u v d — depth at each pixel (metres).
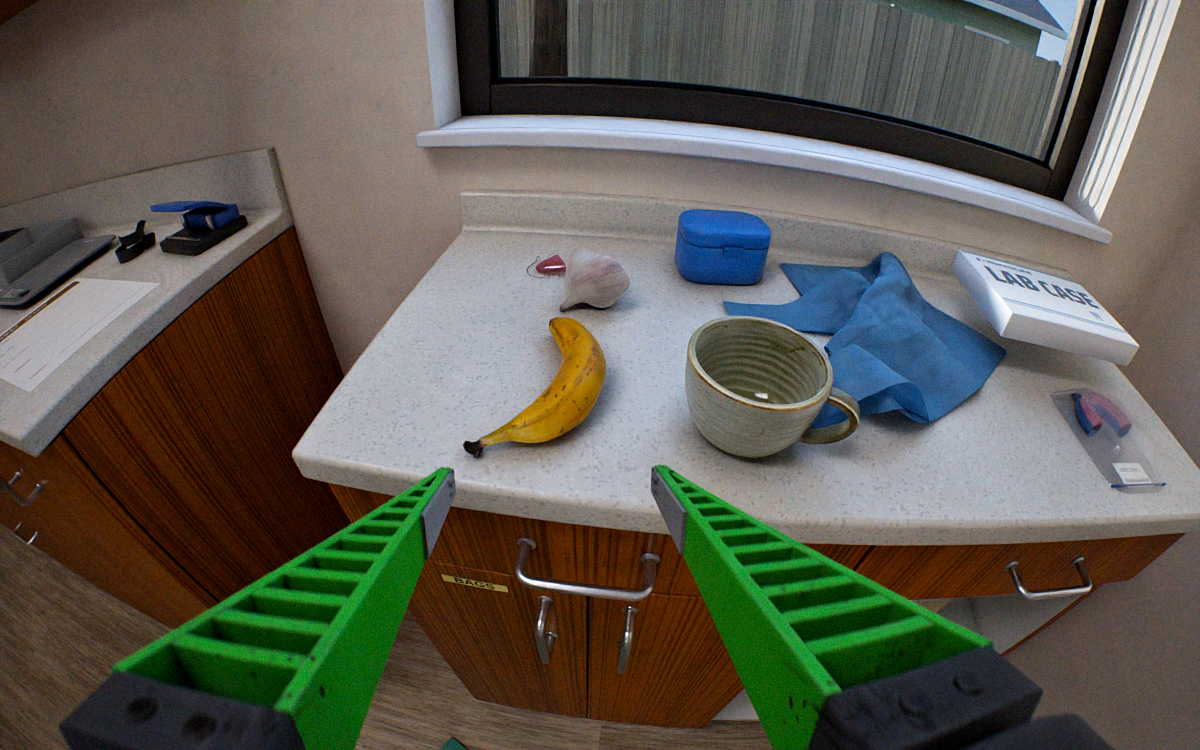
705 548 0.108
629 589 0.349
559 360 0.411
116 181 0.603
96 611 0.887
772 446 0.303
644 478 0.318
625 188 0.585
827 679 0.056
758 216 0.567
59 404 0.309
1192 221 0.420
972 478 0.312
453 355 0.414
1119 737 0.417
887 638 0.064
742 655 0.082
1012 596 0.564
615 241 0.597
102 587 0.822
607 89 0.585
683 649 0.503
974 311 0.511
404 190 0.615
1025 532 0.282
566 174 0.582
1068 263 0.530
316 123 0.557
